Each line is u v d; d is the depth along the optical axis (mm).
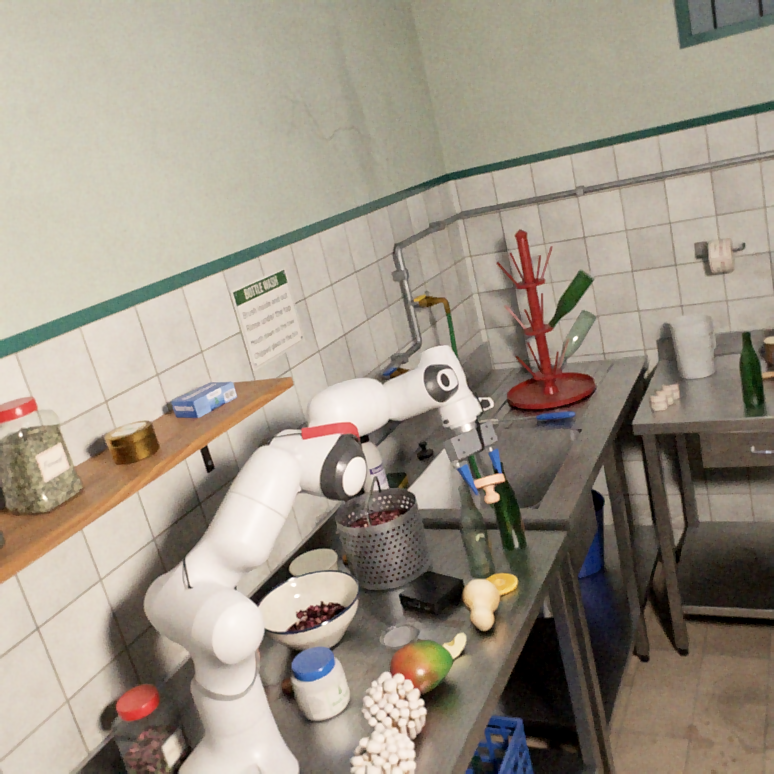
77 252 1529
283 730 1505
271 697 1608
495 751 2232
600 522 2890
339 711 1510
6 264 1393
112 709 1509
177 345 1735
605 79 2741
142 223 1682
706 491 3086
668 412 2490
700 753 2307
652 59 2658
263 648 1782
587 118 2810
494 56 2874
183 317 1759
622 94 2734
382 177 2637
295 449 1430
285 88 2185
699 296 2848
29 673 1363
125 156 1655
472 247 3155
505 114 2928
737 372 2669
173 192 1771
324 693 1488
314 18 2344
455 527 2124
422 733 1409
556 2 2724
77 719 1440
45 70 1497
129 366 1612
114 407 1570
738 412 2366
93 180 1576
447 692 1496
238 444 1887
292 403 2088
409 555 1878
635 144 2766
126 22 1687
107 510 1265
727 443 2377
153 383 1665
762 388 2492
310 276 2208
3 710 1317
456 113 3005
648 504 3210
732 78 2577
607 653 2506
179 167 1794
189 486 1734
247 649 1216
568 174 2898
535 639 2657
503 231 3078
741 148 2629
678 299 2883
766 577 2676
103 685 1495
